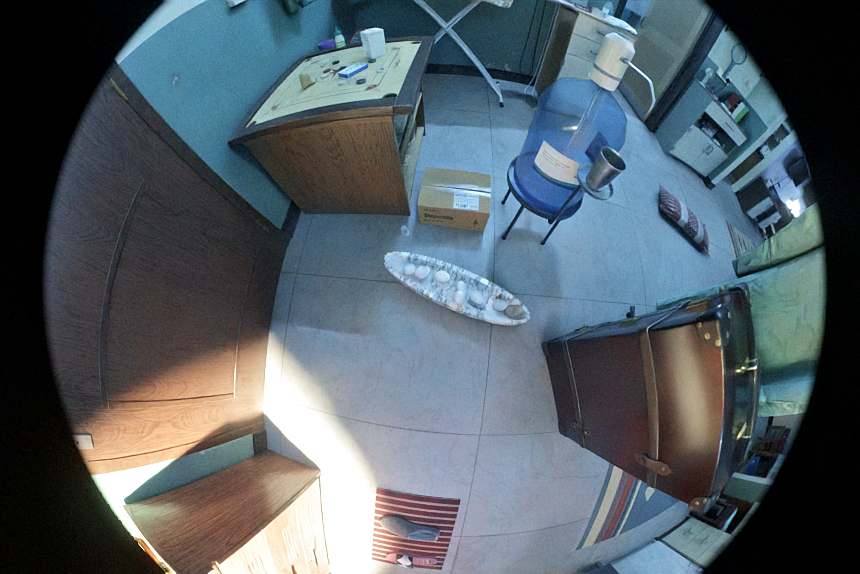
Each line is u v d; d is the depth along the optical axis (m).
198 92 0.301
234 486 0.427
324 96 0.532
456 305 0.877
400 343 0.942
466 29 1.018
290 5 0.369
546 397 0.868
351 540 0.671
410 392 0.891
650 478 0.268
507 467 0.792
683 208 0.960
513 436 0.830
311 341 0.946
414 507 0.741
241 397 0.713
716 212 1.138
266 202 0.838
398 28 1.031
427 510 0.736
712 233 1.073
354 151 0.681
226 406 0.614
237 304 0.732
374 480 0.785
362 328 0.959
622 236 1.050
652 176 1.186
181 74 0.198
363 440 0.837
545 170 0.584
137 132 0.159
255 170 0.718
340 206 1.029
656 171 1.204
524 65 1.244
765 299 0.166
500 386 0.889
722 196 1.212
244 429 0.688
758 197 0.812
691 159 1.127
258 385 0.838
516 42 1.054
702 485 0.116
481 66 1.164
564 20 0.650
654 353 0.327
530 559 0.603
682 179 1.209
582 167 0.472
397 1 0.792
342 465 0.801
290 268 1.034
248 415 0.735
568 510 0.693
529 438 0.824
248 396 0.759
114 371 0.167
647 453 0.306
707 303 0.257
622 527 0.583
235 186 0.633
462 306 0.876
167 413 0.327
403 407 0.875
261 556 0.230
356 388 0.896
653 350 0.330
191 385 0.460
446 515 0.726
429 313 0.970
